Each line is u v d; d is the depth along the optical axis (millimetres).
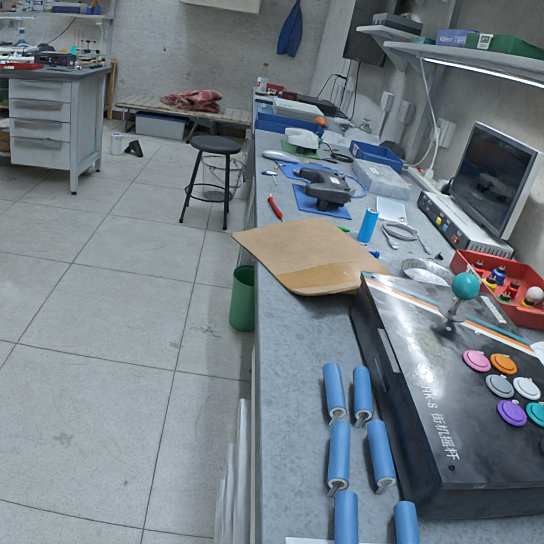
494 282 704
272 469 358
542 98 856
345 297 626
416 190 1235
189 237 2398
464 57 836
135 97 4220
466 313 514
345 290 556
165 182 3082
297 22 3924
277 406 423
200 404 1396
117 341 1579
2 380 1305
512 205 790
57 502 1006
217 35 4094
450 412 357
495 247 832
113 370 1451
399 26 1383
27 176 2790
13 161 2511
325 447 388
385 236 863
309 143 1285
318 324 556
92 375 1411
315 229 782
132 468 1144
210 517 1062
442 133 1307
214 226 2577
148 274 2005
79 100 2340
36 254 1979
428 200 1026
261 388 441
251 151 2830
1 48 2611
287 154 1192
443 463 307
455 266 769
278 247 705
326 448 387
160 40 4124
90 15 2303
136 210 2587
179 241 2337
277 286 619
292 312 569
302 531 311
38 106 2292
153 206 2679
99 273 1938
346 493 316
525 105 924
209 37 4107
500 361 426
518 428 350
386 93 1892
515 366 427
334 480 330
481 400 377
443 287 564
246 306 1685
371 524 324
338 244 746
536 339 623
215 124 4624
